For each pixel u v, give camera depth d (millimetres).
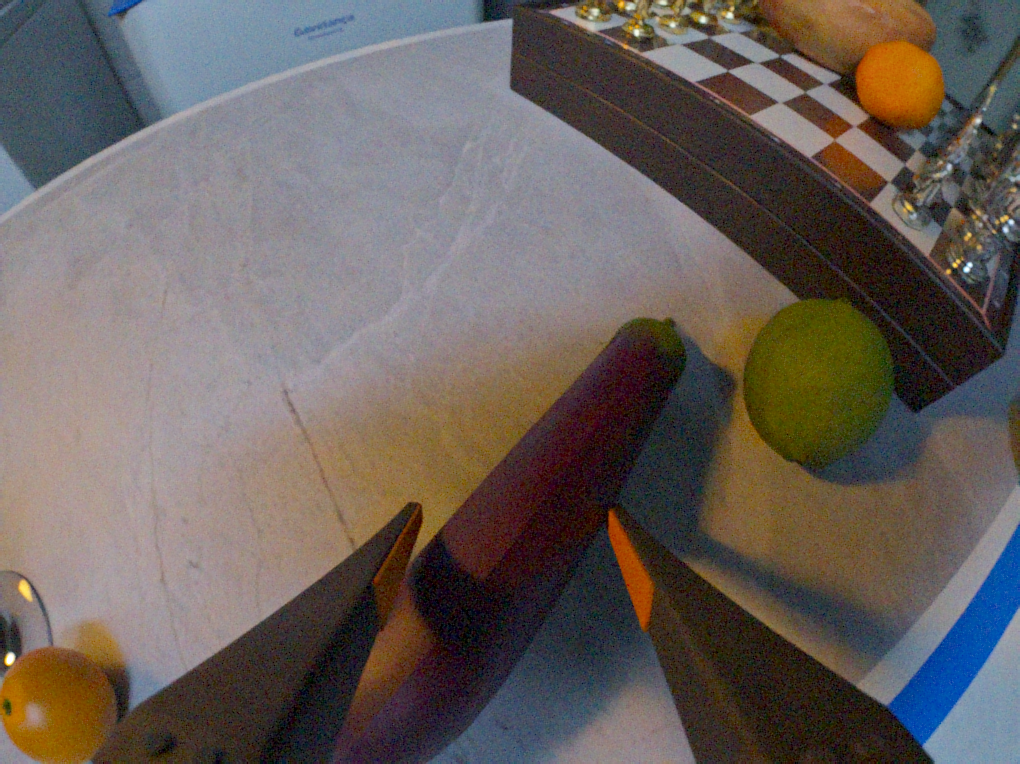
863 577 170
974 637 155
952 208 195
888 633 159
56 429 178
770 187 207
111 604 147
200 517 168
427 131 281
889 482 190
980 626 158
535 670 153
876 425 150
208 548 163
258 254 230
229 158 269
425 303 219
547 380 204
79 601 144
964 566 172
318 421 190
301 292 219
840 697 53
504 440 192
